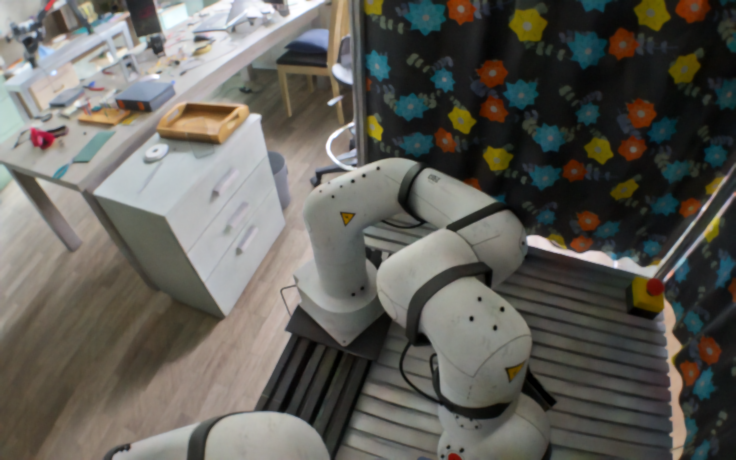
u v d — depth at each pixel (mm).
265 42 2010
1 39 1944
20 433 1158
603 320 737
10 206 2116
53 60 1948
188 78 1579
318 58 2337
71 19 2640
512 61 582
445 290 306
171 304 1649
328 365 626
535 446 320
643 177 661
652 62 494
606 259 1847
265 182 1611
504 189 797
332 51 2204
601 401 612
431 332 303
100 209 1254
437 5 563
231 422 206
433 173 470
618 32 491
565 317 731
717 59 448
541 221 836
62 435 1191
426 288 311
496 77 623
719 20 406
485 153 746
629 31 484
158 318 1597
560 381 654
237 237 1502
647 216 706
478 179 802
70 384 1343
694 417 542
